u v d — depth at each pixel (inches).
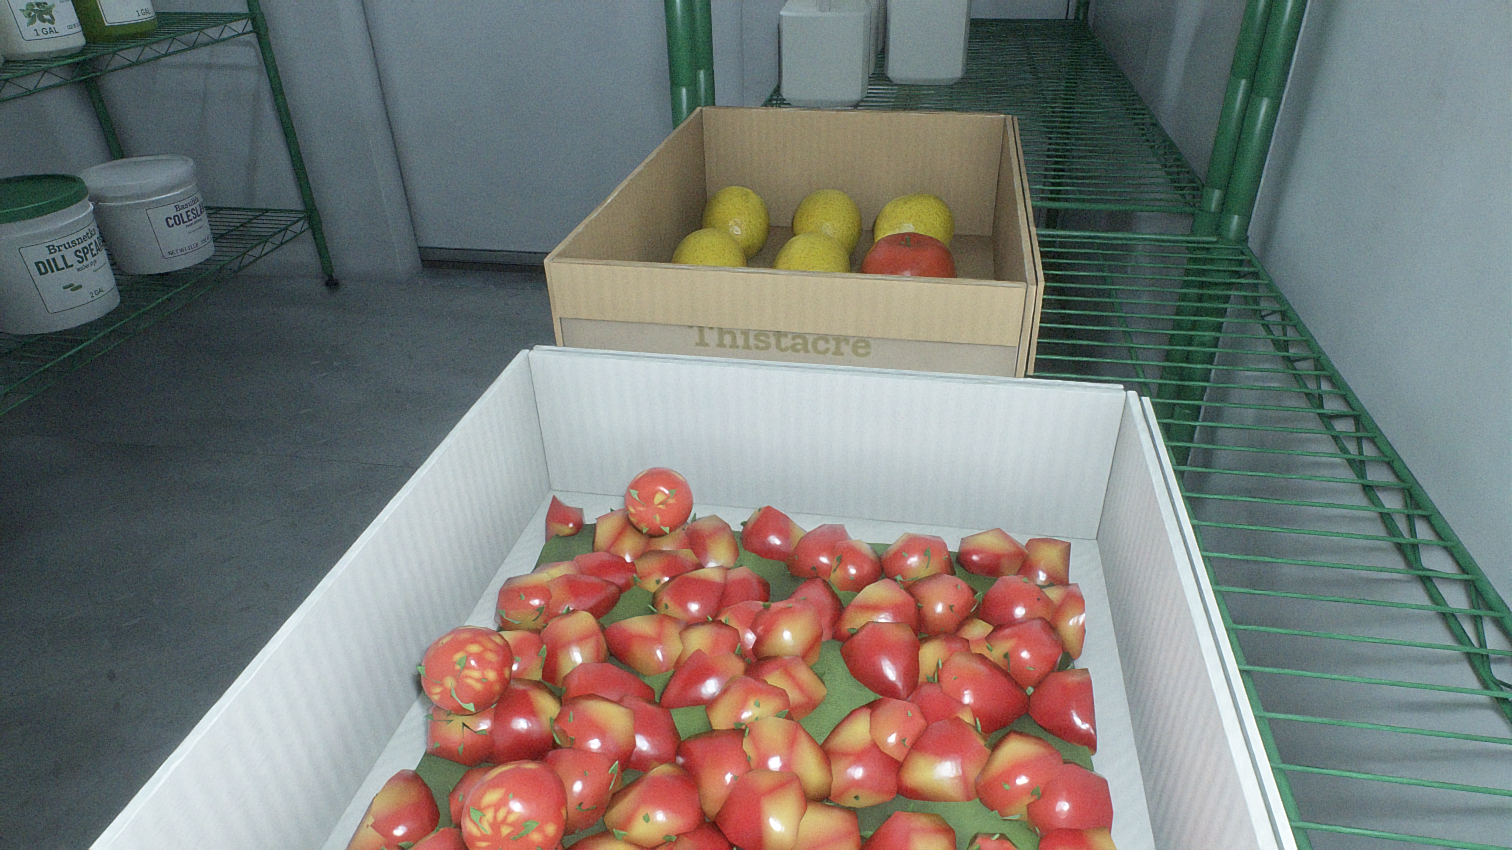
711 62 35.79
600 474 19.97
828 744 13.85
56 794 44.94
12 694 50.36
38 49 65.65
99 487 66.72
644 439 19.28
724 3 81.81
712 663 15.01
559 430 19.54
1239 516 33.36
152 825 10.12
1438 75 22.25
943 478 18.51
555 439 19.69
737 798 12.81
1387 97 24.69
